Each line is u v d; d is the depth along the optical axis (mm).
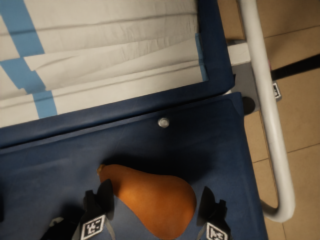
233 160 254
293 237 985
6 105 218
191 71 242
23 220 227
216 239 155
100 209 154
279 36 932
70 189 232
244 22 296
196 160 248
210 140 249
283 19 930
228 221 257
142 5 189
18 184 225
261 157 947
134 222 242
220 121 250
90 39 185
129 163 239
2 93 196
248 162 261
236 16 904
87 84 227
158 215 181
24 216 227
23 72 187
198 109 246
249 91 757
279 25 929
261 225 267
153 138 241
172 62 227
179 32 210
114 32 189
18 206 226
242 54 302
